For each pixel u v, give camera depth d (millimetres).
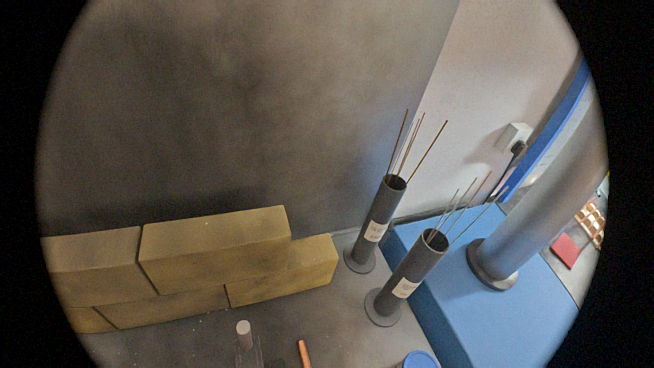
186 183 429
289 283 522
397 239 660
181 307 452
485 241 612
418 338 532
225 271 415
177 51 294
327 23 335
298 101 400
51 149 299
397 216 799
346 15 335
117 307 384
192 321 484
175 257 350
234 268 418
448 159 683
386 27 365
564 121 662
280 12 306
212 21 286
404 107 485
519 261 530
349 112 448
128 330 442
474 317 521
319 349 490
